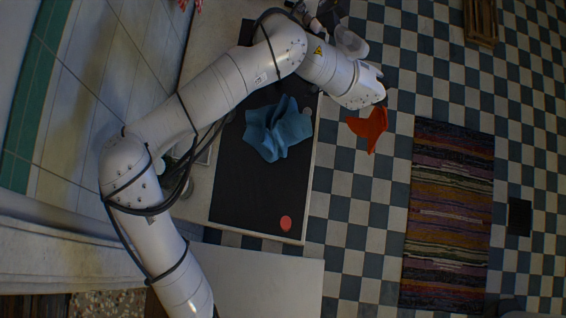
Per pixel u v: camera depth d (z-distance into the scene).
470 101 1.999
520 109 1.995
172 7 1.073
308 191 1.145
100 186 0.532
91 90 0.700
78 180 0.691
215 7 1.249
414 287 1.827
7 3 0.416
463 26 2.080
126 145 0.537
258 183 1.148
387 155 1.945
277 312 1.073
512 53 2.057
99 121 0.752
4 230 0.452
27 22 0.473
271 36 0.614
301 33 0.629
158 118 0.609
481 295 1.814
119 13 0.763
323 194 1.911
